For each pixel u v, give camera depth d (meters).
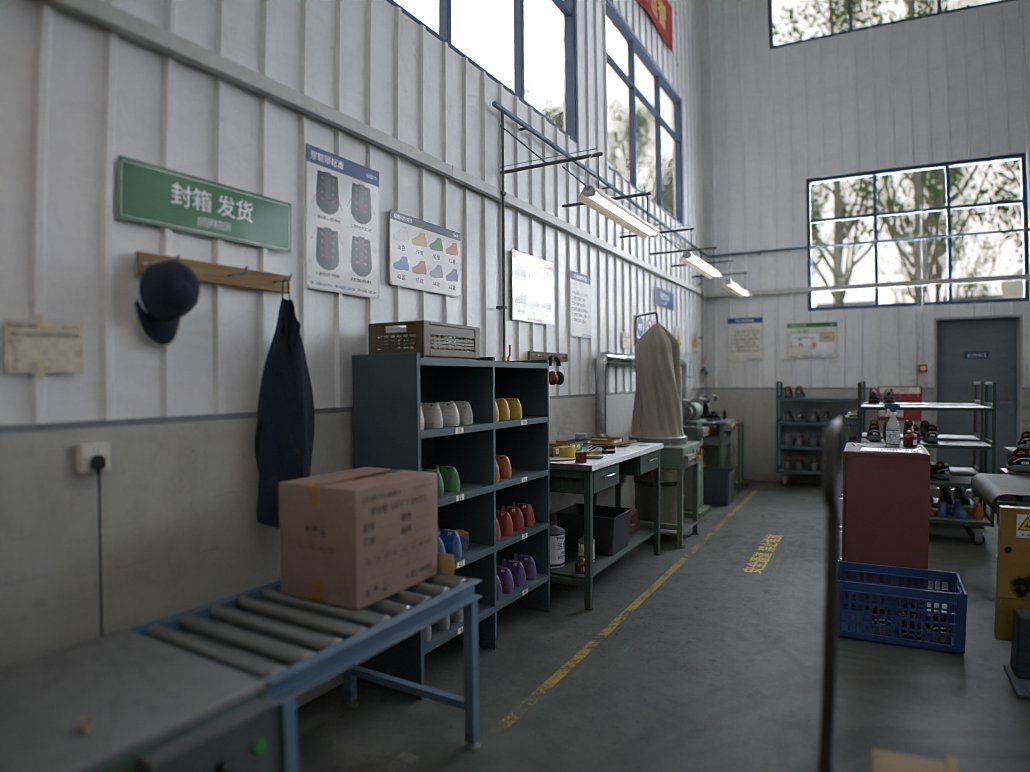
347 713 2.518
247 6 2.351
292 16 2.542
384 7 3.030
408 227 3.175
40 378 1.744
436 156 3.409
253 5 2.375
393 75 3.096
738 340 8.478
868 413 7.716
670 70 7.354
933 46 7.264
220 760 1.312
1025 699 2.464
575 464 3.686
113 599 1.921
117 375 1.957
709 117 8.621
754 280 8.381
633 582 4.185
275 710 1.539
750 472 8.432
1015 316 6.926
